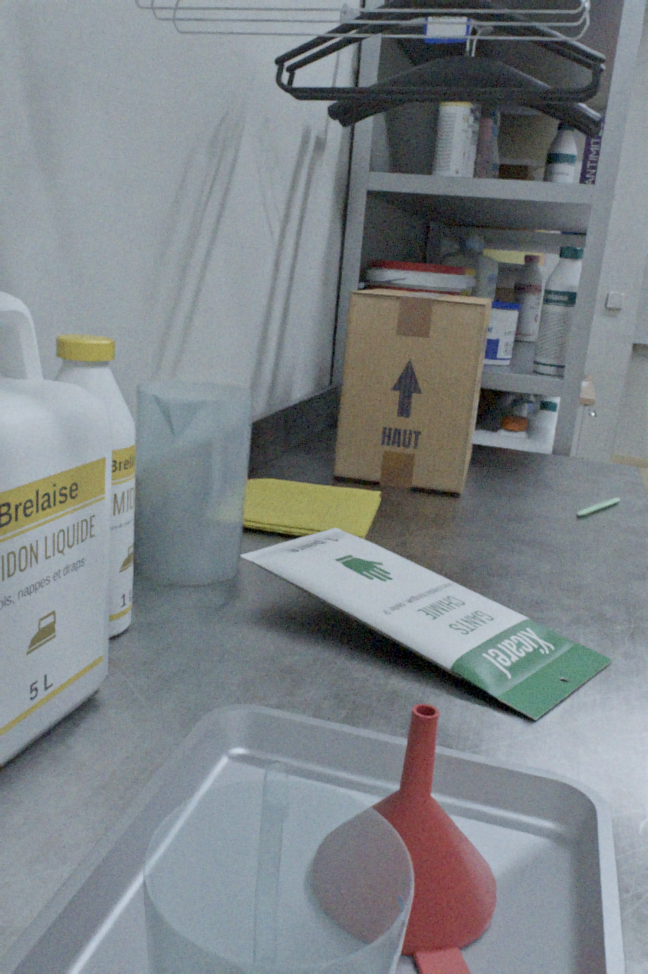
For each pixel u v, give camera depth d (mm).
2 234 713
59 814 491
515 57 1905
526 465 1508
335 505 1121
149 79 900
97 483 563
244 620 772
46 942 370
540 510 1224
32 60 715
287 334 1468
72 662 569
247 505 1086
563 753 601
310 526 1022
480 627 747
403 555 983
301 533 1008
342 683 673
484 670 684
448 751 536
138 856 447
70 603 555
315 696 649
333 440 1576
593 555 1042
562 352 1665
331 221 1614
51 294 792
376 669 701
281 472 1310
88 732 576
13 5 683
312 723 555
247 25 1115
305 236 1479
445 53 1924
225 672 674
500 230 2549
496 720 637
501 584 918
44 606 528
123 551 701
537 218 2026
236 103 1120
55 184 772
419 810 432
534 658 725
